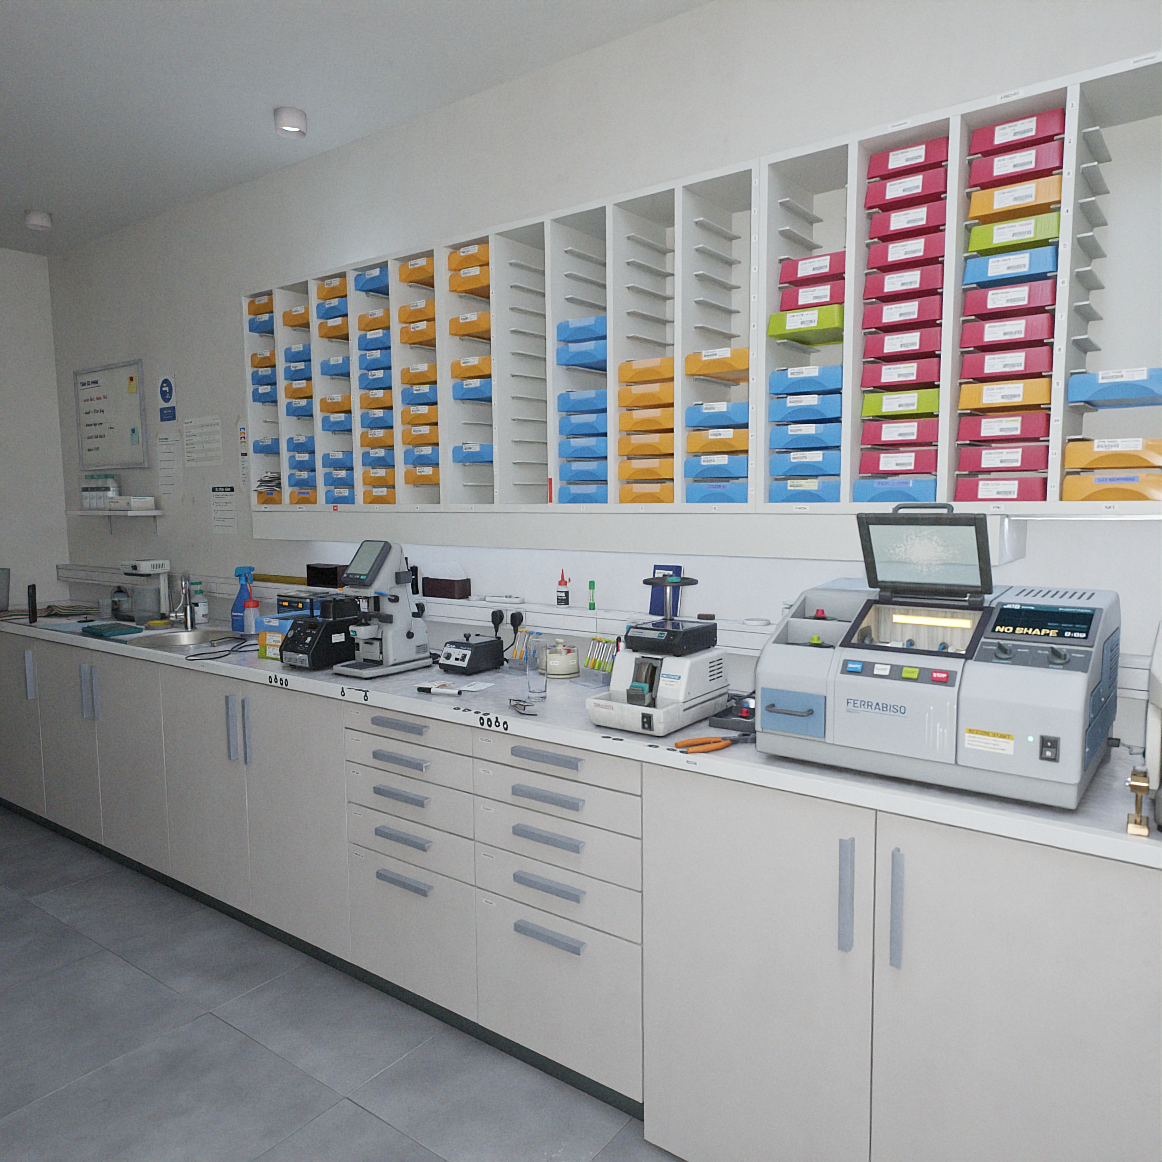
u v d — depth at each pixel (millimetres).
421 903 2354
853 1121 1663
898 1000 1591
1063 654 1460
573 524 2329
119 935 2956
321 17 2320
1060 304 1613
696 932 1837
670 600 2181
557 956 2077
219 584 3753
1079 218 1653
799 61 2141
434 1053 2308
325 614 2799
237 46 2466
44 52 2501
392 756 2338
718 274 2215
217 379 3748
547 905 2082
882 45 2024
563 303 2350
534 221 2317
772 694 1721
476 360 2498
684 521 2126
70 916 3097
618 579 2589
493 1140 1998
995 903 1476
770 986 1744
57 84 2690
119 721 3297
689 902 1841
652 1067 1936
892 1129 1619
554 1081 2194
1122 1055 1384
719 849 1787
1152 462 1559
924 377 1805
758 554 2016
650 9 2295
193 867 3059
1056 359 1624
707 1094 1855
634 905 1928
